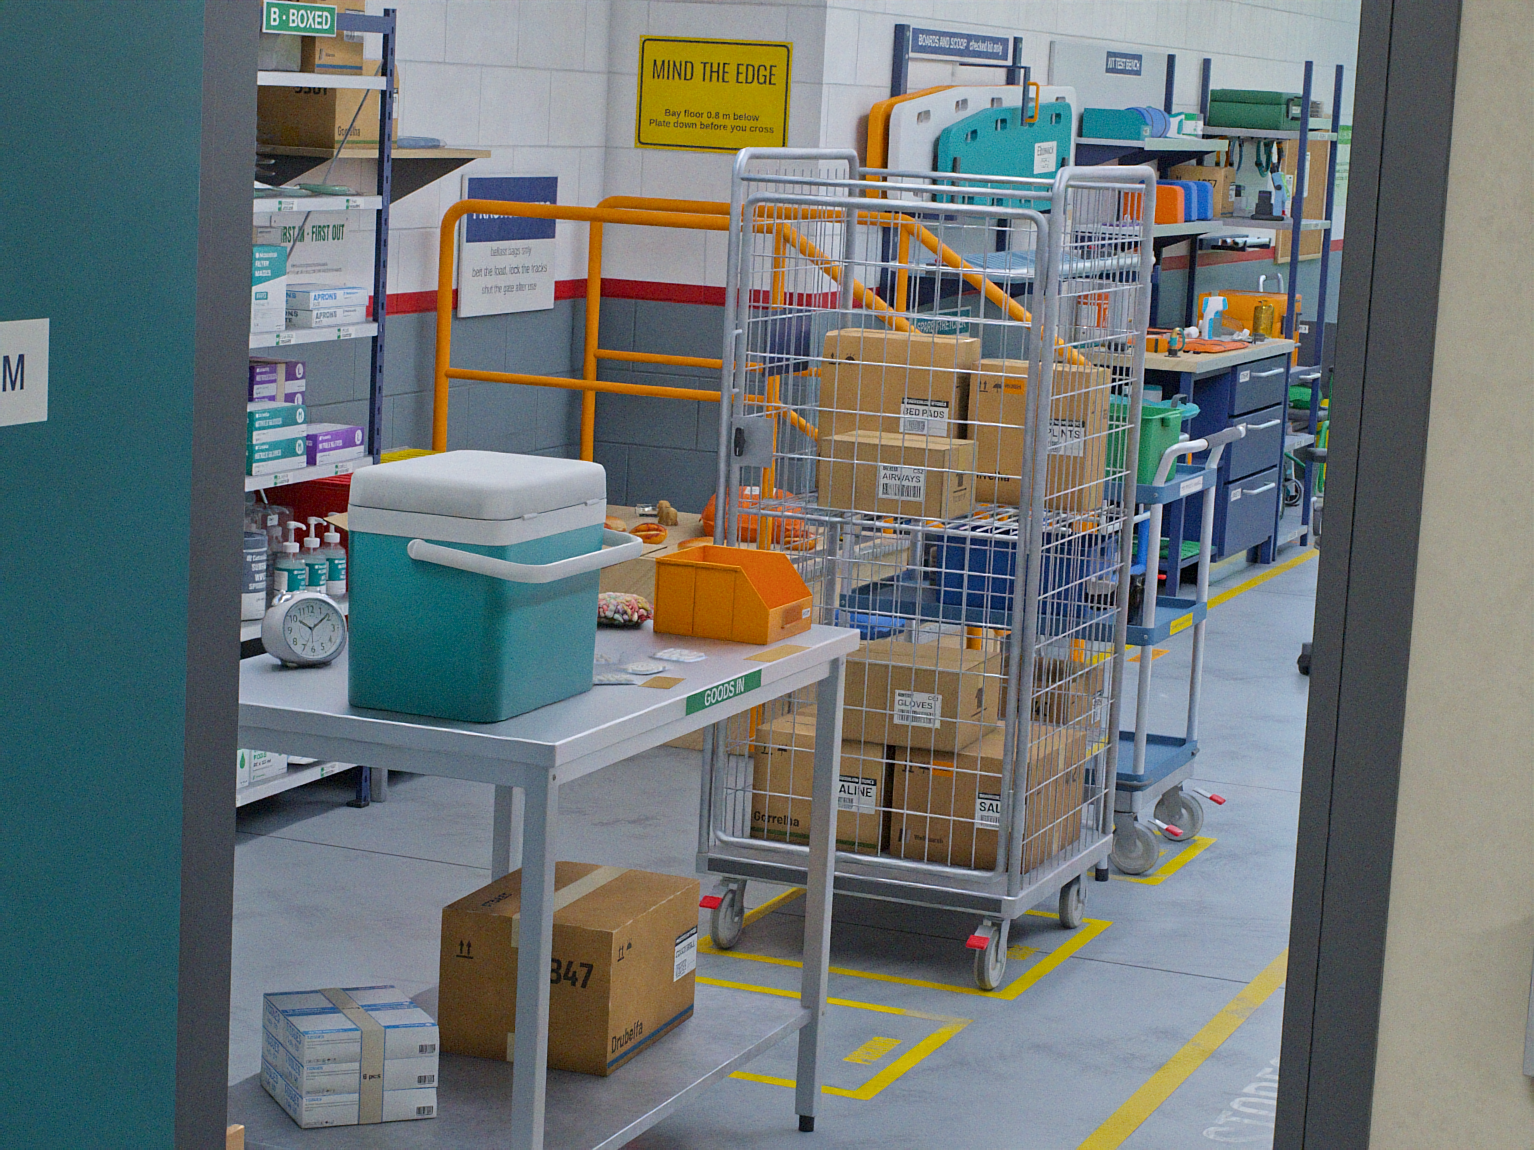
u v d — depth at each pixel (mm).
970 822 6870
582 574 4859
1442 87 2228
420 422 9173
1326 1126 2343
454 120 9175
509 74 9459
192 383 2619
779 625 5469
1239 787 8863
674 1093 5170
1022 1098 5997
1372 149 2251
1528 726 2269
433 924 7000
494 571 4588
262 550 7551
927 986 6716
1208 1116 5947
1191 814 8145
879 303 8616
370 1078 4928
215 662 2795
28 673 2448
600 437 10226
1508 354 2245
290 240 8401
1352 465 2281
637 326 10136
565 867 5597
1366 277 2262
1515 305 2239
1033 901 6752
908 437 6897
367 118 8154
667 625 5488
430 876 7415
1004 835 6636
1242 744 9469
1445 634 2283
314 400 8611
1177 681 10455
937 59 10708
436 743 4605
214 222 2721
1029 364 6502
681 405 10112
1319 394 14399
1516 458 2251
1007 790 6623
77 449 2478
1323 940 2328
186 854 2760
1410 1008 2323
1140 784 7706
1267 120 13216
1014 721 6605
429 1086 4972
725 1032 5518
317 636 5017
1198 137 13154
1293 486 15272
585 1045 5238
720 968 6772
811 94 9837
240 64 2733
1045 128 11192
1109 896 7565
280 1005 5020
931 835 6906
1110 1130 5833
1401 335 2258
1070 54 12024
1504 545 2261
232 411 2779
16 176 2369
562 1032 5248
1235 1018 6597
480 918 5271
